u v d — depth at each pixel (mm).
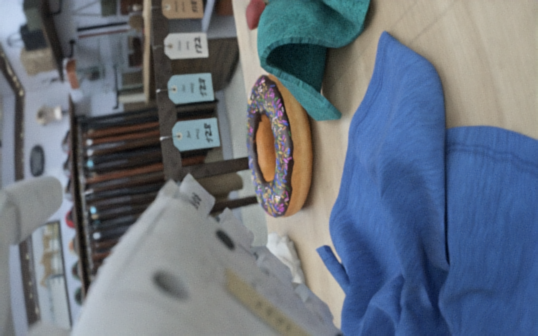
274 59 251
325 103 240
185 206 87
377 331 198
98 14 2842
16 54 2793
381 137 191
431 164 152
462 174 144
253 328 60
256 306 68
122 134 3658
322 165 291
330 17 231
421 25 172
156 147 3633
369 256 229
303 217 335
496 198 134
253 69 423
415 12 174
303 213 334
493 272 131
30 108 3384
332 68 261
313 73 256
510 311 127
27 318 2950
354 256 224
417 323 170
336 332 101
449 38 155
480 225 136
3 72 2885
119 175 3456
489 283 132
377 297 193
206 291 58
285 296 91
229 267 74
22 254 3063
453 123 160
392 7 191
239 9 452
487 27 132
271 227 420
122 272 53
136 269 53
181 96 396
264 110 314
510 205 129
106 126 3541
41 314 3030
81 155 3364
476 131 144
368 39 216
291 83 240
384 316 196
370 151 201
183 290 55
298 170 291
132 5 2623
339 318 287
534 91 114
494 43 130
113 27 3051
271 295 81
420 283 164
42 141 3379
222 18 3036
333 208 269
